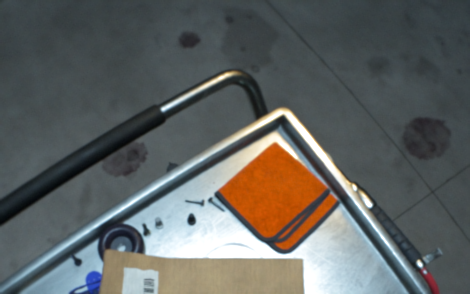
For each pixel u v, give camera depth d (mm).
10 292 577
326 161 641
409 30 1888
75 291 596
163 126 1658
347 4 1878
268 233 632
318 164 657
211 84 632
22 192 568
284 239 634
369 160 1723
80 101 1645
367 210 633
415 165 1744
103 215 591
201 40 1753
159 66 1709
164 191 631
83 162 589
